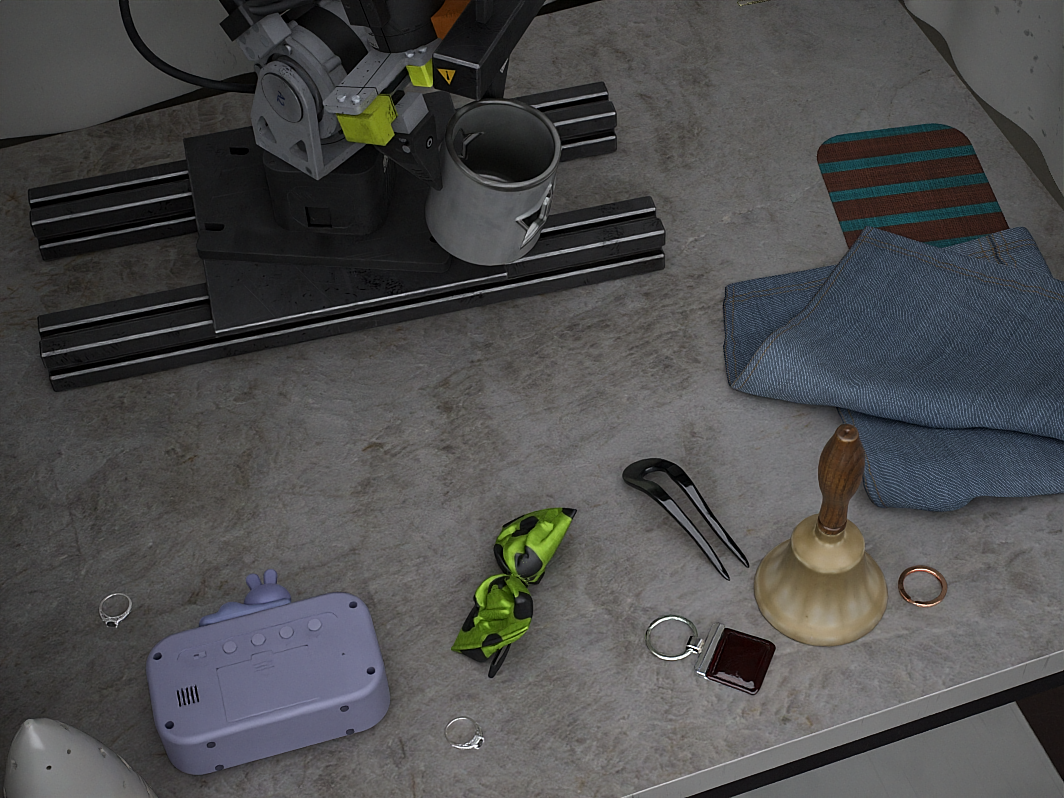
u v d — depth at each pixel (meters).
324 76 1.123
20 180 1.369
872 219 1.302
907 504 1.115
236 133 1.310
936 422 1.149
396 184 1.268
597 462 1.167
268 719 1.001
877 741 1.093
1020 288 1.232
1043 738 1.856
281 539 1.137
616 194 1.332
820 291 1.250
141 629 1.097
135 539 1.142
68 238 1.301
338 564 1.122
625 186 1.337
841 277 1.257
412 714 1.050
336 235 1.236
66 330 1.216
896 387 1.155
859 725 1.044
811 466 1.158
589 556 1.118
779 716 1.039
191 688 1.052
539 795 1.012
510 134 1.155
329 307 1.204
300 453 1.182
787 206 1.316
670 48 1.440
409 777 1.023
